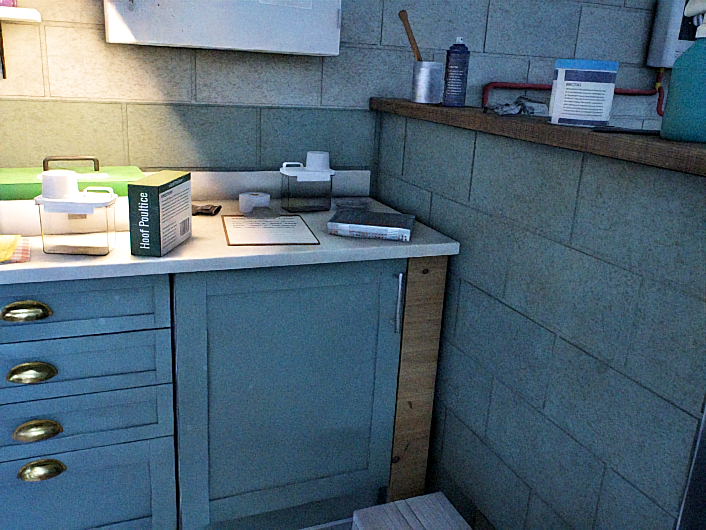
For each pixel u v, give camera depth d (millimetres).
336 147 2146
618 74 2502
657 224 1137
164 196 1407
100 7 1766
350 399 1763
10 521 1496
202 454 1628
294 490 1770
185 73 1899
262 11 1722
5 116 1755
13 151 1787
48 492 1511
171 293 1549
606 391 1276
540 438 1479
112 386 1487
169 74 1883
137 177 1619
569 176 1337
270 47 1757
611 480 1278
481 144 1627
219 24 1690
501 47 2273
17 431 1430
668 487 1149
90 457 1517
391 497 1918
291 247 1554
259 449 1698
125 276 1425
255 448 1692
